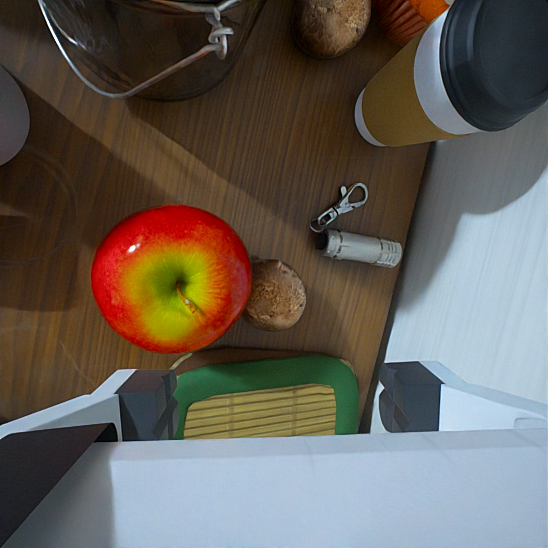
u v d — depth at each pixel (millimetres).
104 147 201
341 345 270
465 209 247
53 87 190
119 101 201
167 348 163
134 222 156
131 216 162
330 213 246
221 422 237
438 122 181
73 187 199
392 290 279
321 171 246
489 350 211
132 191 209
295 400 253
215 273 159
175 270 159
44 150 192
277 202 239
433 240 271
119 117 202
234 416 240
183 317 159
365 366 280
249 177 231
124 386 80
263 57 223
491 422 68
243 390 239
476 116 162
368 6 207
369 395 306
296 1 225
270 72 226
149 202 213
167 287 162
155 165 211
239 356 239
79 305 208
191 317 160
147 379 84
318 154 244
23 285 198
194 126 216
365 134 244
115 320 155
